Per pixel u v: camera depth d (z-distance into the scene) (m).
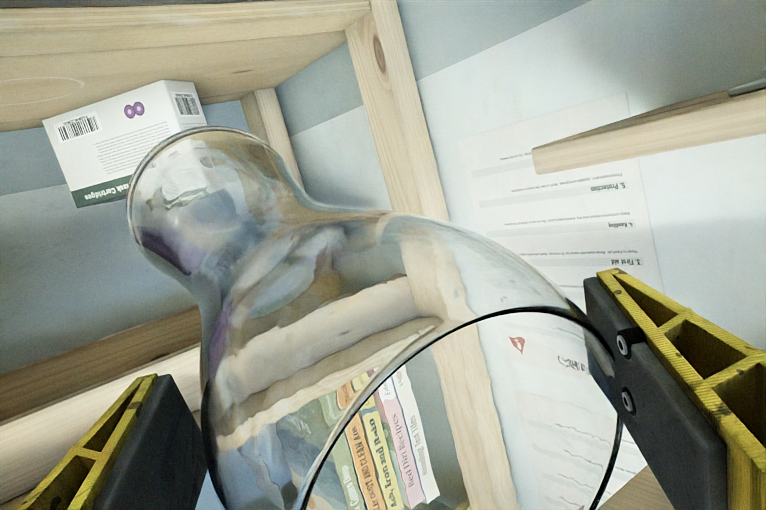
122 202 0.901
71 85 0.659
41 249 0.844
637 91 0.503
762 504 0.053
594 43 0.520
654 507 0.415
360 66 0.709
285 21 0.612
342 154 0.894
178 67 0.688
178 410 0.088
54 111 0.764
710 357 0.069
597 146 0.354
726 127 0.297
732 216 0.475
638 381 0.070
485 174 0.667
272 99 0.968
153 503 0.077
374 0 0.662
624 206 0.543
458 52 0.645
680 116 0.312
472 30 0.621
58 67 0.585
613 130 0.344
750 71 0.437
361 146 0.847
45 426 0.536
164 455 0.082
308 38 0.706
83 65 0.596
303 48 0.749
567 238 0.604
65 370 0.782
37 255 0.841
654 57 0.484
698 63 0.461
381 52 0.670
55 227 0.853
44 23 0.484
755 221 0.464
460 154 0.689
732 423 0.056
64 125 0.788
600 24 0.511
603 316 0.078
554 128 0.576
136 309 0.911
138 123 0.752
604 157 0.353
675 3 0.462
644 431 0.073
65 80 0.635
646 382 0.067
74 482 0.075
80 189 0.807
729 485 0.058
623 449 0.637
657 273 0.538
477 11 0.609
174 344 0.856
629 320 0.074
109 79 0.670
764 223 0.460
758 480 0.052
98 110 0.766
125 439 0.077
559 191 0.594
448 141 0.700
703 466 0.057
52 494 0.072
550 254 0.628
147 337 0.836
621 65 0.507
